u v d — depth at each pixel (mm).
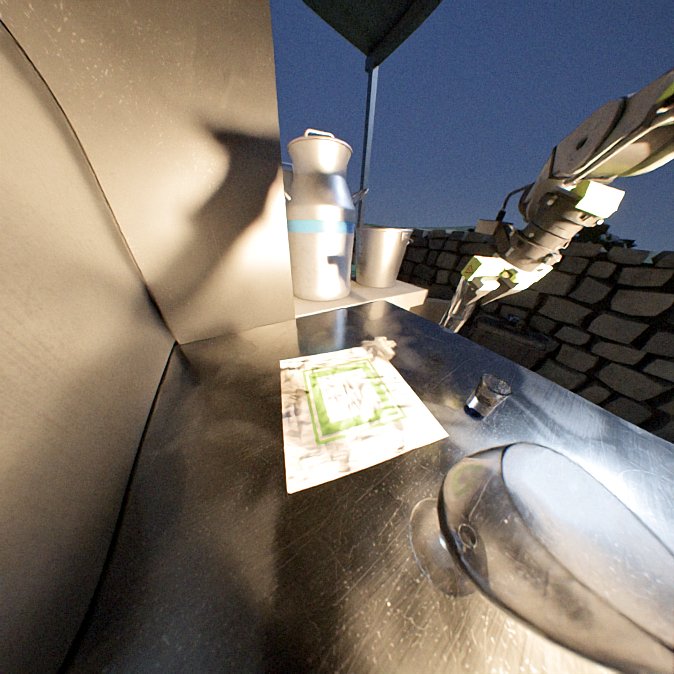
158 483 174
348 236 578
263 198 340
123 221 256
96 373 171
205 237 325
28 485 94
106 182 225
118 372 204
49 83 168
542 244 213
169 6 179
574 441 219
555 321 1251
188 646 96
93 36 167
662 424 879
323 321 519
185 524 149
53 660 87
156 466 188
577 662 95
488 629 103
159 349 321
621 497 162
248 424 241
